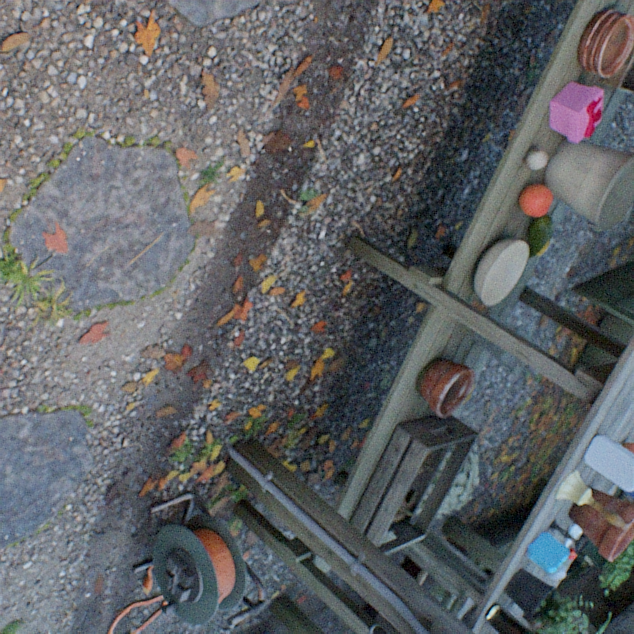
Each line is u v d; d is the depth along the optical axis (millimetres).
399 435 2376
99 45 1473
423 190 2458
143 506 2258
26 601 2112
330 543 2189
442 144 2402
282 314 2266
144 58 1545
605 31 1976
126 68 1531
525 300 2550
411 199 2434
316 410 2661
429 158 2393
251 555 2856
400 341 2830
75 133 1527
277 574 3075
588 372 1921
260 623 3180
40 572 2090
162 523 2372
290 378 2446
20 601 2096
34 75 1415
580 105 2029
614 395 1899
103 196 1633
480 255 2227
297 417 2592
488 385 3624
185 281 1931
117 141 1602
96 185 1608
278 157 1940
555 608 2072
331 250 2282
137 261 1784
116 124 1581
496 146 2628
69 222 1607
